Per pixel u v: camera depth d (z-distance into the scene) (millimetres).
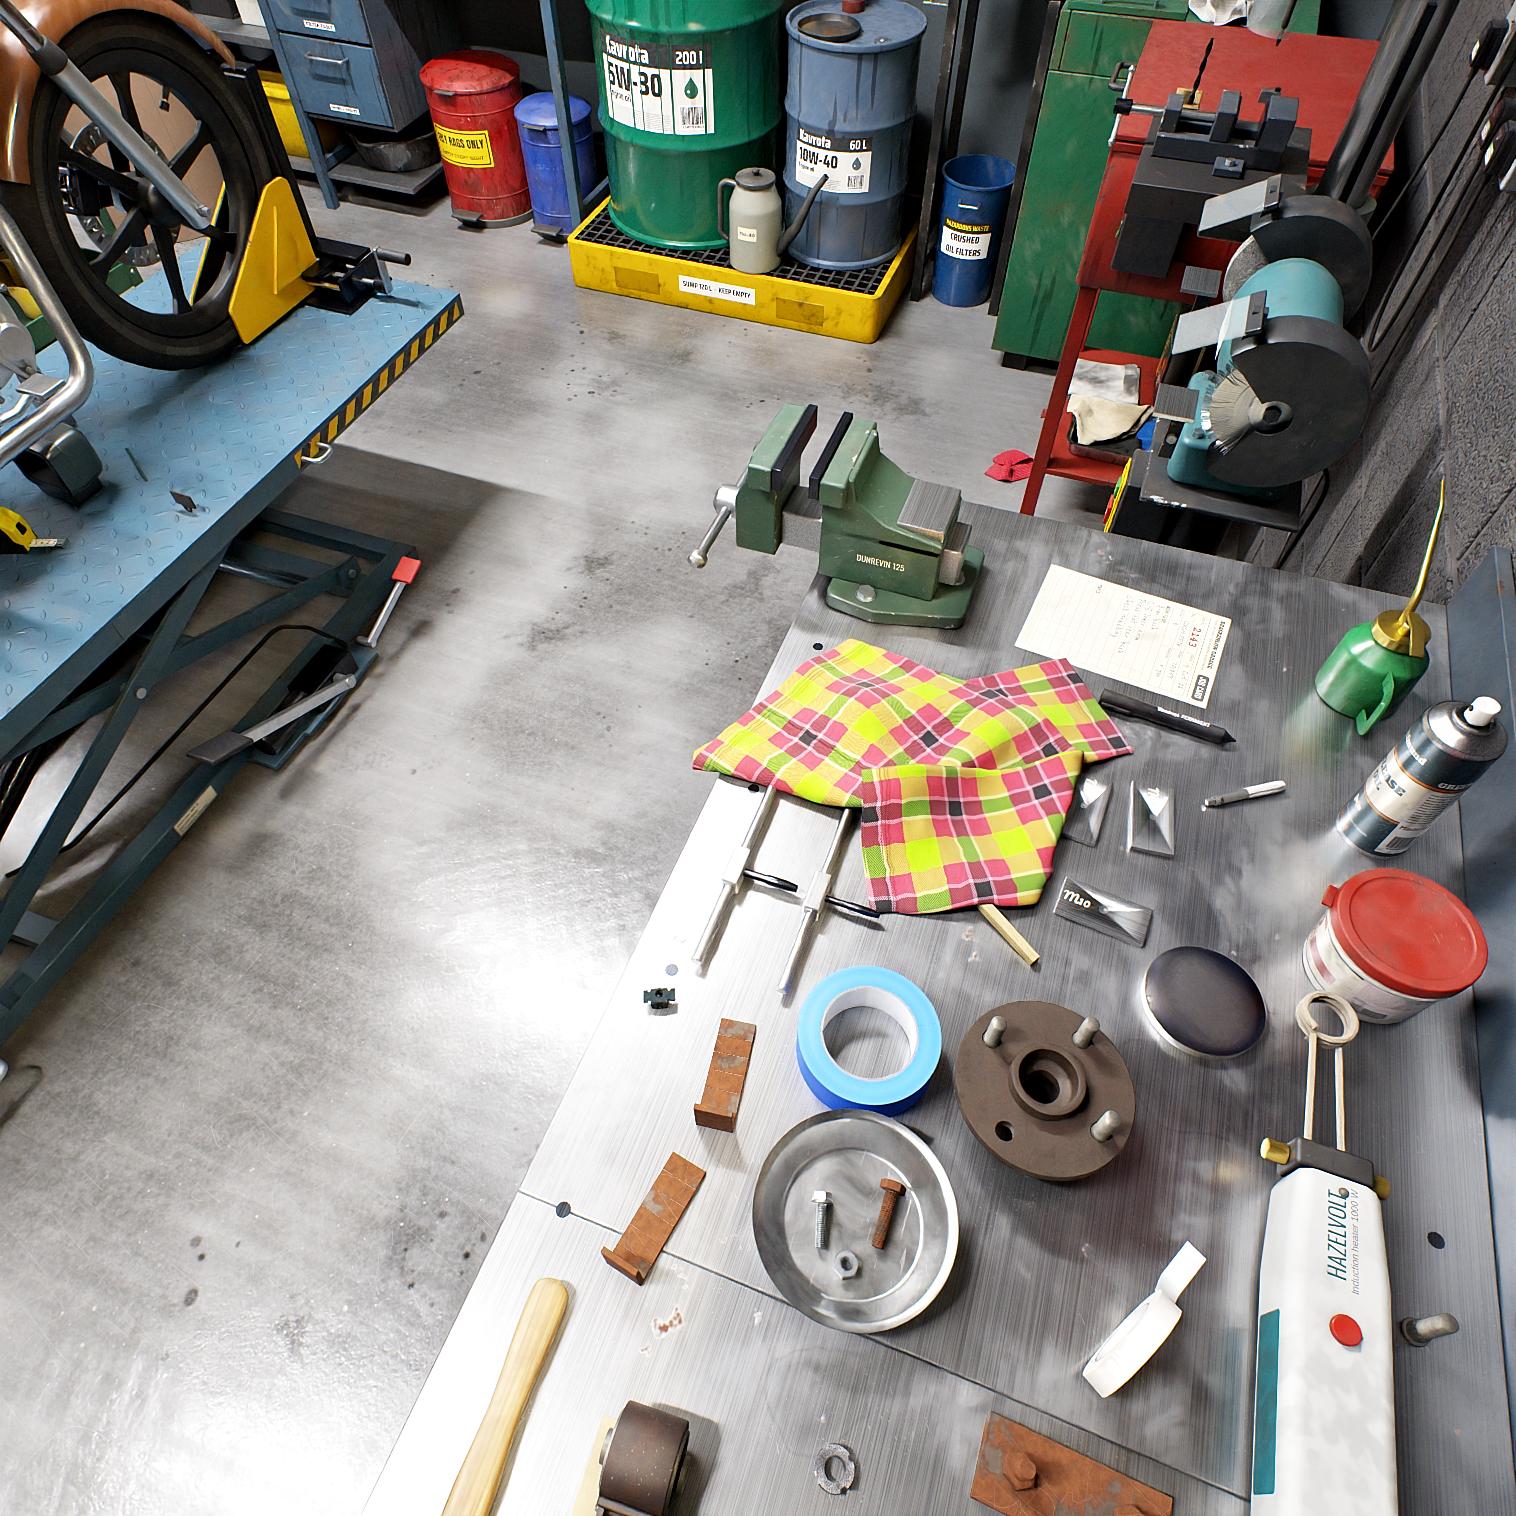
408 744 2178
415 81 3400
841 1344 710
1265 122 1486
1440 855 954
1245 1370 702
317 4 3140
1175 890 931
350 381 2035
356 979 1844
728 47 2801
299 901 1943
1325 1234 697
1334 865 948
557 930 1903
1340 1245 693
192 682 2287
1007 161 3074
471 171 3457
